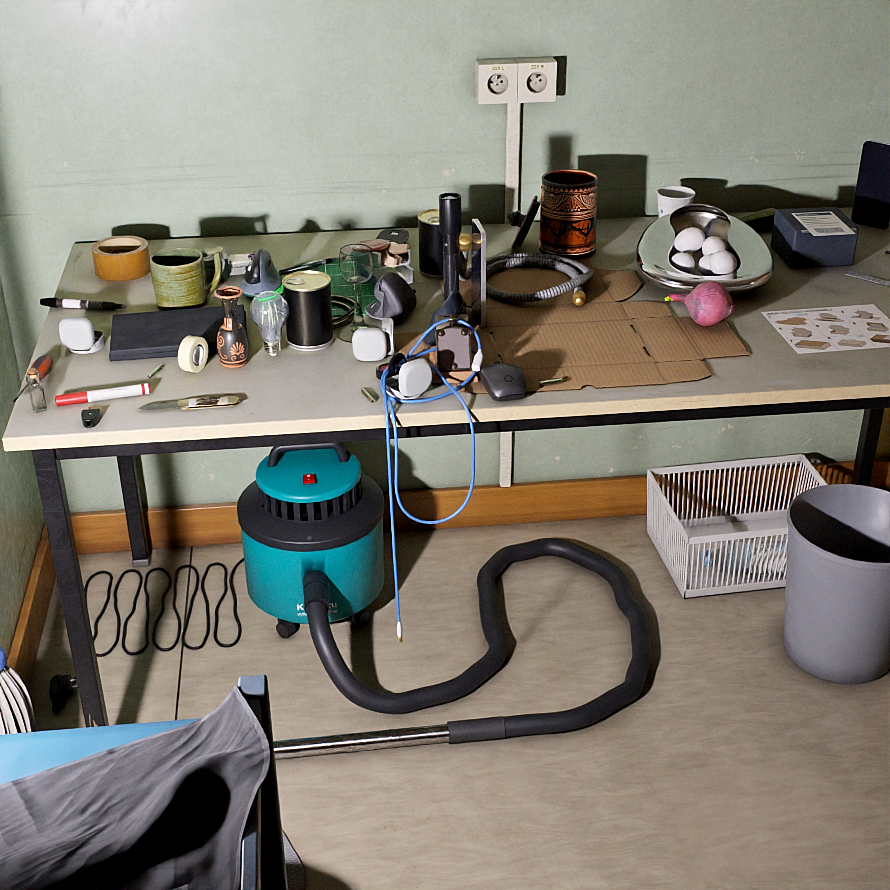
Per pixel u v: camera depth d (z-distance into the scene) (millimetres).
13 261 2461
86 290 2242
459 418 1865
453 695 2360
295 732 2311
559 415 1882
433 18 2323
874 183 2448
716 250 2265
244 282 2231
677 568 2663
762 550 2684
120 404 1879
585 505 2886
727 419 2835
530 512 2878
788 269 2308
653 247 2273
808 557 2313
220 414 1851
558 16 2348
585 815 2136
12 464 2474
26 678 2401
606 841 2087
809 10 2396
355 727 2321
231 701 1098
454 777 2213
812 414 2855
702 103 2463
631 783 2198
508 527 2877
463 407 1866
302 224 2492
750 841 2086
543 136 2459
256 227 2484
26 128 2337
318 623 2312
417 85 2381
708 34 2397
